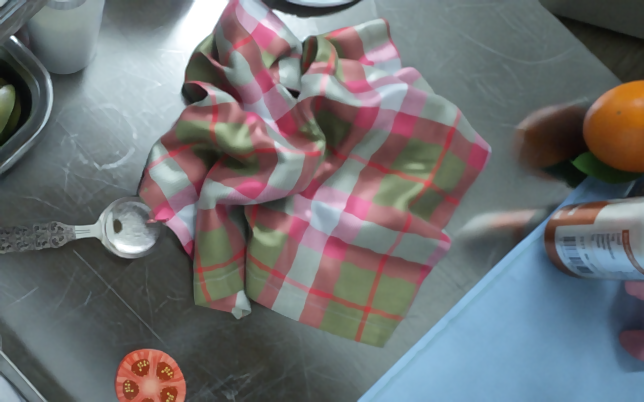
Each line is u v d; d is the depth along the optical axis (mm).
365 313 569
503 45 592
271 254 552
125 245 576
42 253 578
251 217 560
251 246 555
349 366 567
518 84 589
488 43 593
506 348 567
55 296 574
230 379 567
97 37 544
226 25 563
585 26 1474
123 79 592
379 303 570
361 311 569
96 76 592
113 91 591
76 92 591
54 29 474
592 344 567
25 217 581
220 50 567
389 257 571
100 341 570
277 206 568
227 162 560
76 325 572
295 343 569
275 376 567
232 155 544
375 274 572
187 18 596
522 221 578
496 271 573
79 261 577
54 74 592
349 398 565
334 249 574
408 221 552
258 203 569
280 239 554
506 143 584
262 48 573
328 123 561
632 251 477
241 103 571
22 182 584
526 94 588
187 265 576
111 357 569
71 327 572
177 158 575
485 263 575
